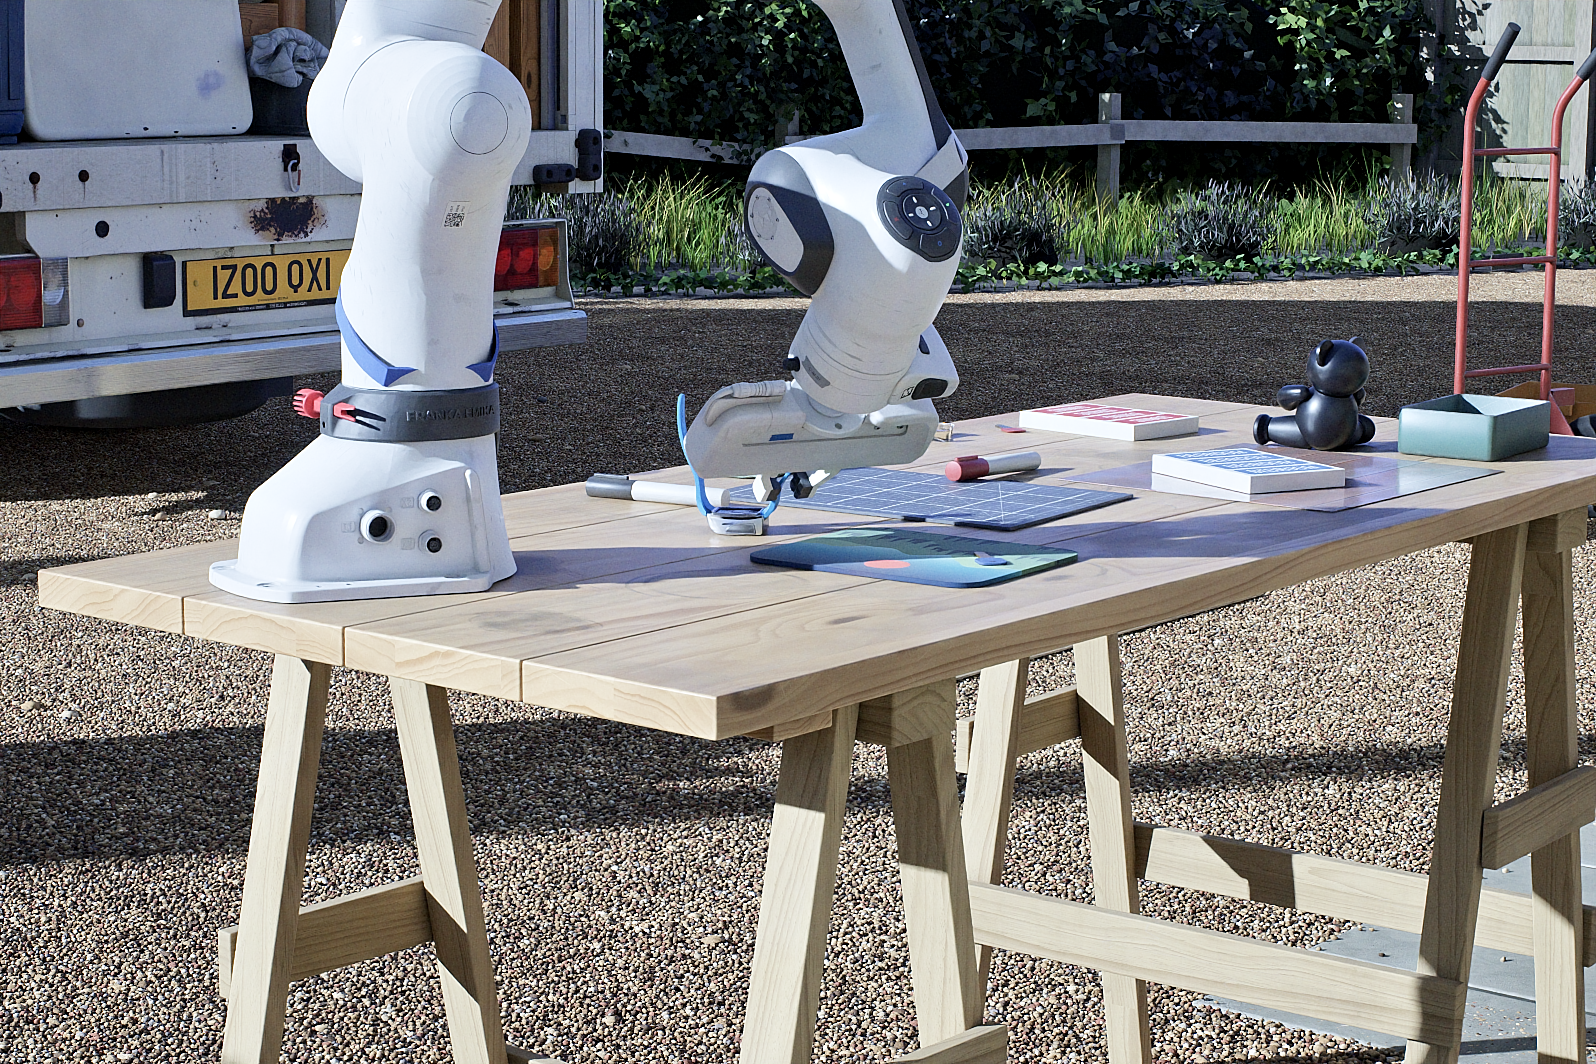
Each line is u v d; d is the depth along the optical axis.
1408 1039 2.855
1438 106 18.506
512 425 8.961
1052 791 4.744
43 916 4.024
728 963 3.860
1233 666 5.680
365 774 4.802
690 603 2.166
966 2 17.198
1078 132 17.187
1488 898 3.120
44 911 4.049
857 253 2.231
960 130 16.876
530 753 4.954
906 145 2.318
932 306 2.254
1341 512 2.599
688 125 16.270
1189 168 18.065
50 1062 3.462
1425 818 4.606
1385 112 18.357
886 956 3.903
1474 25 18.318
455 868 2.524
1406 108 18.129
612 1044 3.548
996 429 3.108
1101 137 17.254
